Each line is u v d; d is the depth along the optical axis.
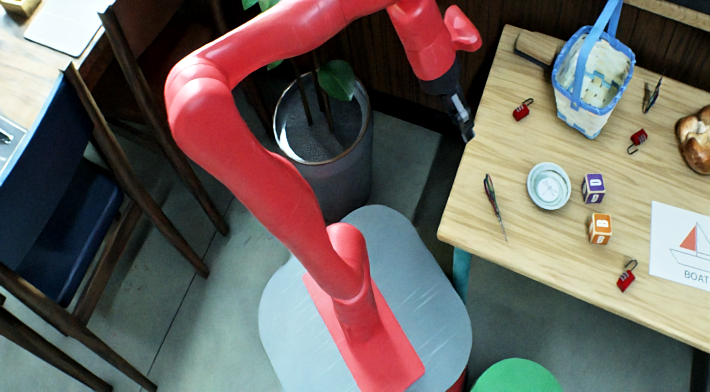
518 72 1.232
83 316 1.275
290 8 0.658
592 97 1.165
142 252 1.796
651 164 1.073
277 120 1.557
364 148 1.487
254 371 1.552
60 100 0.976
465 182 1.123
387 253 1.325
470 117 0.824
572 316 1.479
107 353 1.352
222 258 1.737
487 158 1.140
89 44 1.172
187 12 2.008
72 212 1.330
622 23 1.161
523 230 1.054
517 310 1.515
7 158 1.047
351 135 1.504
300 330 1.270
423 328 1.227
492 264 1.590
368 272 1.069
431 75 0.787
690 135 1.044
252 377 1.545
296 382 1.215
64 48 1.177
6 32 1.273
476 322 1.519
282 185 0.768
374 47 1.667
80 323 1.249
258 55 0.690
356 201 1.660
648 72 1.181
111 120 1.526
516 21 1.324
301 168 1.463
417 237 1.332
